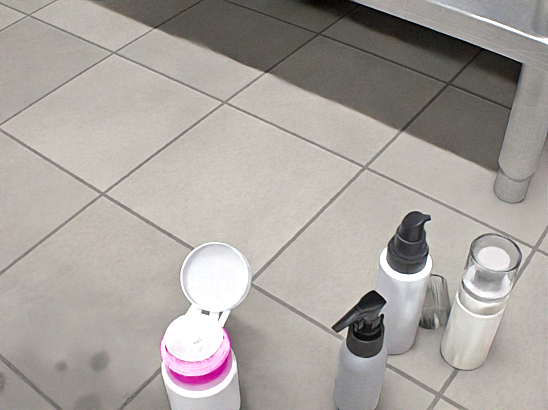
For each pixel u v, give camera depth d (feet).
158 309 2.048
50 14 3.350
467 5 2.003
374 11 3.275
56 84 2.900
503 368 1.870
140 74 2.930
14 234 2.277
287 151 2.546
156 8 3.344
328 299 2.062
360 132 2.616
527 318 1.988
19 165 2.529
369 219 2.292
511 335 1.947
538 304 2.022
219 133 2.629
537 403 1.786
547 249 2.177
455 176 2.432
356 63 2.952
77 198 2.394
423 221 1.606
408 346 1.905
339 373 1.688
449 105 2.730
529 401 1.791
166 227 2.286
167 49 3.067
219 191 2.403
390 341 1.869
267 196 2.380
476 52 3.010
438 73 2.892
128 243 2.238
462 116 2.678
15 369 1.898
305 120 2.674
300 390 1.845
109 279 2.132
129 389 1.854
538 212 2.297
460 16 1.992
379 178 2.432
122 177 2.466
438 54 2.998
